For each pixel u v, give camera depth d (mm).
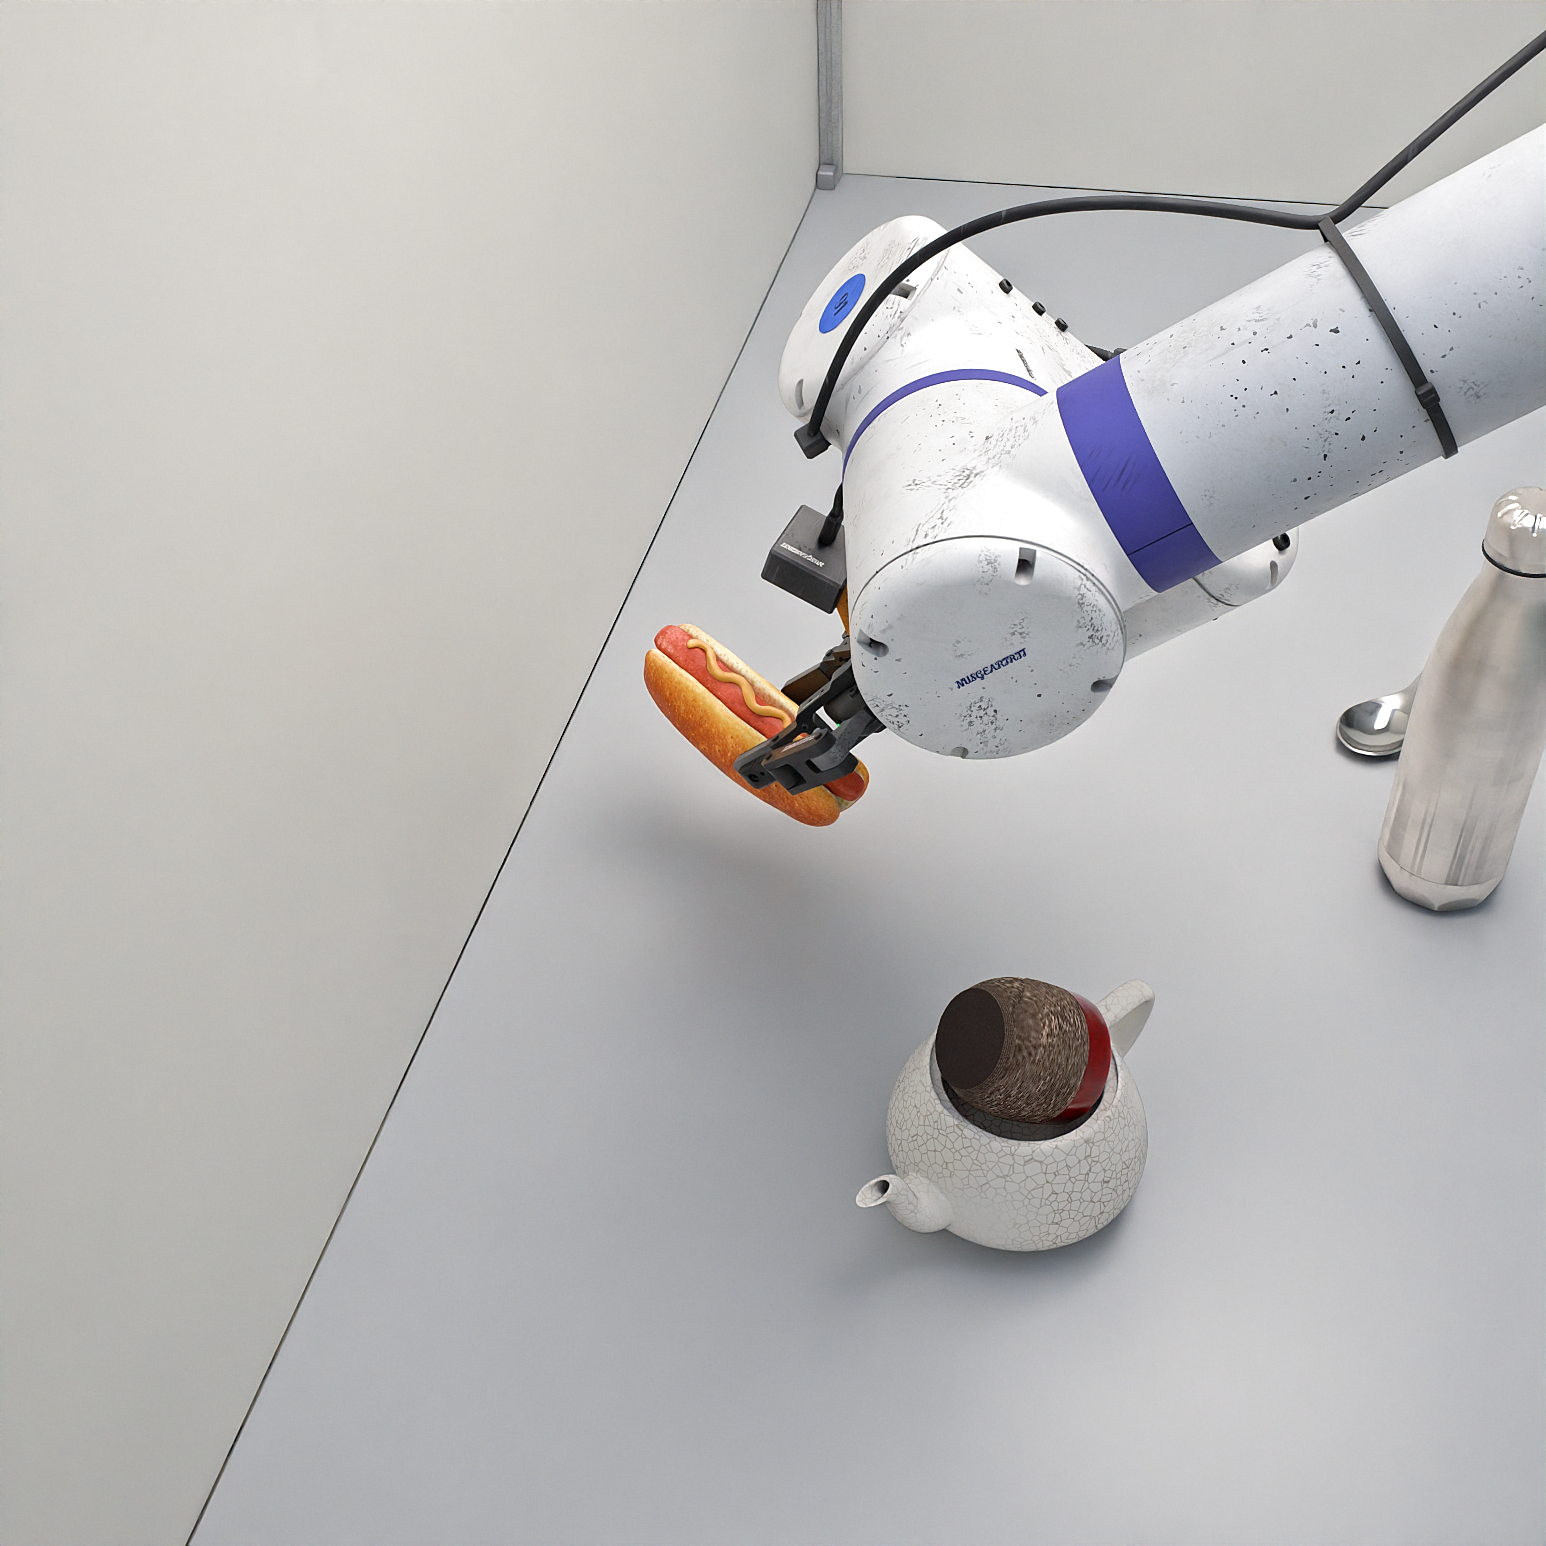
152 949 740
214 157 714
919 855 1146
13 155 593
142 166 666
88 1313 725
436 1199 968
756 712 1070
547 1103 1012
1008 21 1743
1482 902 1102
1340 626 1302
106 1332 741
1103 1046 894
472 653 1055
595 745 1232
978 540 655
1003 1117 893
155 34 664
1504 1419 859
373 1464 860
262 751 813
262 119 746
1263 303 654
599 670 1291
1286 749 1208
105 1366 743
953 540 658
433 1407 880
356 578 888
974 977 1070
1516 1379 873
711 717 1073
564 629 1218
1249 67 1724
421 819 1009
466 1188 972
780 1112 1003
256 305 760
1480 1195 950
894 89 1808
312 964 892
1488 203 621
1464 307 621
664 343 1372
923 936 1095
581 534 1229
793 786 1013
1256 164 1780
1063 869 1133
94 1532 751
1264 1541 820
